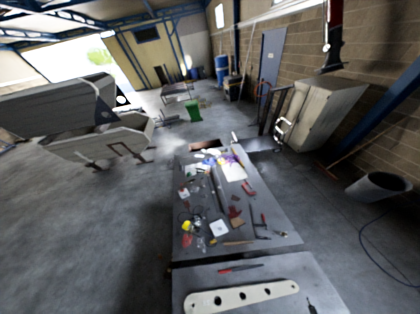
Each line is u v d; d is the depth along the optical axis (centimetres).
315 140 283.0
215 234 143.9
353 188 214.0
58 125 263.5
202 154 255.8
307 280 110.4
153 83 1151.5
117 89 308.4
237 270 121.9
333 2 171.0
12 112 229.7
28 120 244.5
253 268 121.9
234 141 335.0
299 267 117.0
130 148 335.6
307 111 247.9
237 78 551.9
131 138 309.5
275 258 124.3
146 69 1062.6
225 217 160.3
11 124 246.4
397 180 187.6
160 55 1000.6
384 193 180.4
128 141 316.0
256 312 102.8
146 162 395.1
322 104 214.4
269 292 109.2
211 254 135.4
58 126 263.2
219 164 228.0
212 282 119.8
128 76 1089.2
